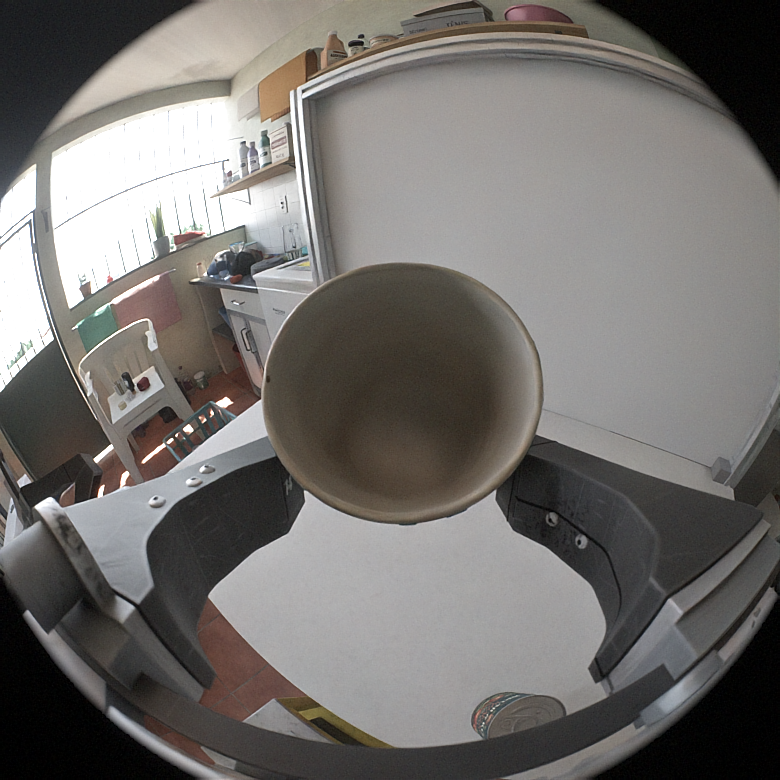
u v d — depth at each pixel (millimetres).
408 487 148
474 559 337
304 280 849
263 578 323
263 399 81
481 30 385
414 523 67
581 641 212
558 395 516
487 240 443
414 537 372
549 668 197
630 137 206
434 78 298
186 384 2026
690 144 139
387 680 217
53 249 783
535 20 255
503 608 276
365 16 568
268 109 1131
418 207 474
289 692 603
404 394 169
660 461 397
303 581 323
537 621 252
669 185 211
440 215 462
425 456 159
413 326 123
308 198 538
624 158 235
